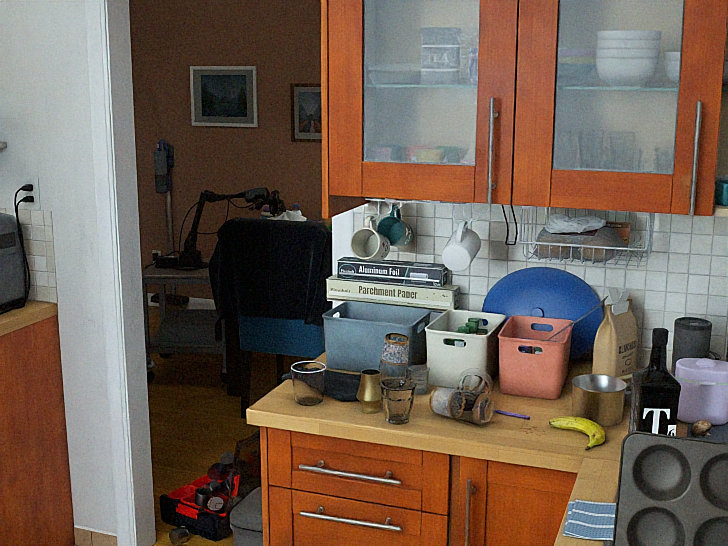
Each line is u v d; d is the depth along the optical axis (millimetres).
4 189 3159
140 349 3203
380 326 2398
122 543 3273
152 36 6333
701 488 1281
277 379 5009
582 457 1926
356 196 2352
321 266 4206
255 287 4335
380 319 2582
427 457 2085
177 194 6517
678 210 2083
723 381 2046
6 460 2989
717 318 2410
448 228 2620
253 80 6110
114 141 2967
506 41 2141
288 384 2366
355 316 2610
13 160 3120
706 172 2045
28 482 3099
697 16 1987
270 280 4315
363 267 2646
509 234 2562
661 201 2092
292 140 6099
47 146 3059
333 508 2200
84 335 3163
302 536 2256
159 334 5272
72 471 3308
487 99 2184
